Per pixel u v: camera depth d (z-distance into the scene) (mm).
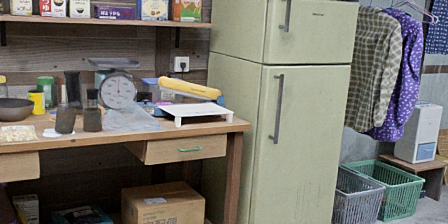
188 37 2748
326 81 2494
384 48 2750
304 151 2531
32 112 2224
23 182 2476
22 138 1836
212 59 2742
